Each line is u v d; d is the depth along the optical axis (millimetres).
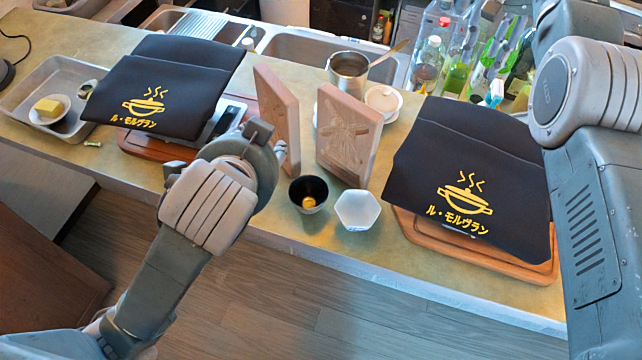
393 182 634
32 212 1539
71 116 889
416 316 1599
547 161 306
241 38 1185
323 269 1716
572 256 246
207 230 312
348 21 2377
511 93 1209
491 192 620
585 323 218
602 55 254
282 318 1587
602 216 220
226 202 316
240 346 1517
